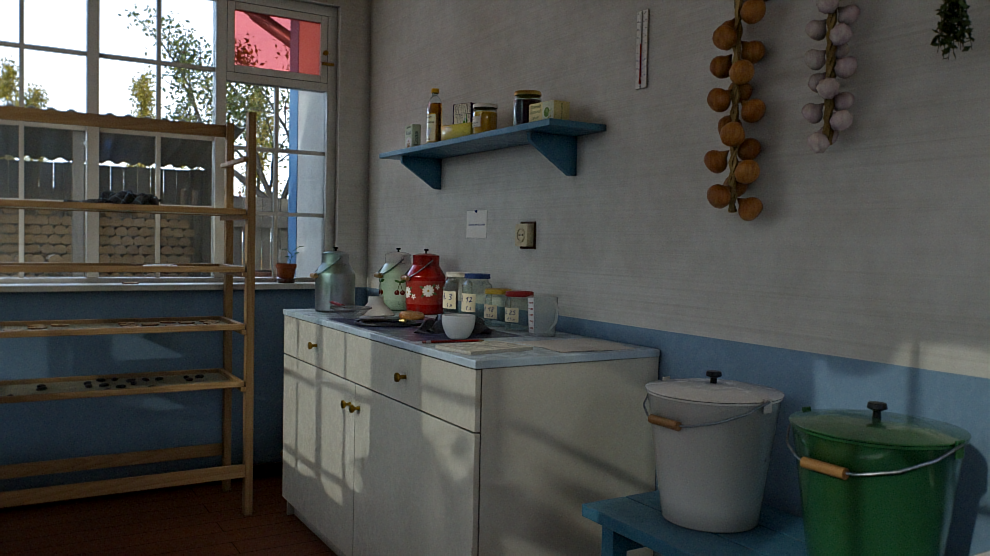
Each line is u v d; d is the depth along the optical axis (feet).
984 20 4.838
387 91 12.275
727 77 6.304
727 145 6.089
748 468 5.395
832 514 4.466
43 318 10.691
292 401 10.189
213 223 11.923
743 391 5.493
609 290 7.811
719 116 6.618
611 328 7.785
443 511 6.726
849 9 5.369
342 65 12.612
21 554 9.076
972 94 4.897
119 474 11.236
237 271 10.337
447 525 6.666
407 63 11.674
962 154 4.948
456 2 10.423
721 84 6.599
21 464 10.273
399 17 11.907
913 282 5.214
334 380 8.912
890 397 5.348
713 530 5.445
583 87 8.158
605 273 7.862
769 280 6.188
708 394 5.414
